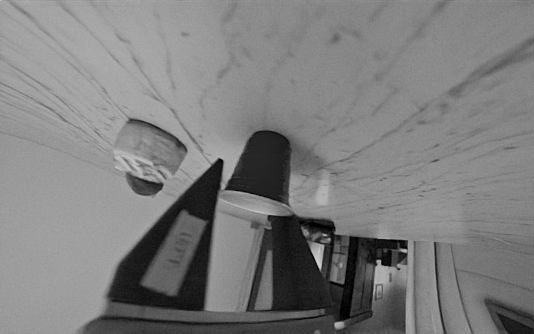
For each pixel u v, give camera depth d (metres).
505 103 0.063
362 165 0.147
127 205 0.679
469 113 0.071
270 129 0.132
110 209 0.635
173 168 0.188
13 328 0.446
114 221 0.636
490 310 0.919
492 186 0.121
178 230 0.077
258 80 0.092
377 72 0.070
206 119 0.138
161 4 0.061
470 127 0.078
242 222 1.012
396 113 0.087
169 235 0.073
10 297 0.447
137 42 0.080
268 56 0.077
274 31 0.065
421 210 0.216
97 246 0.578
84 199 0.580
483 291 0.963
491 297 0.941
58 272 0.495
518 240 0.242
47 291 0.477
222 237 0.921
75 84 0.125
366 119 0.098
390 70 0.067
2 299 0.442
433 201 0.179
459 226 0.246
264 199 0.102
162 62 0.091
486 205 0.154
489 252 0.994
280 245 0.131
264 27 0.065
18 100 0.188
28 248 0.469
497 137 0.079
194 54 0.083
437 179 0.134
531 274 0.894
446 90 0.065
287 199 0.119
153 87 0.114
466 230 0.259
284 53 0.074
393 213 0.257
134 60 0.092
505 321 0.891
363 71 0.071
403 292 3.723
